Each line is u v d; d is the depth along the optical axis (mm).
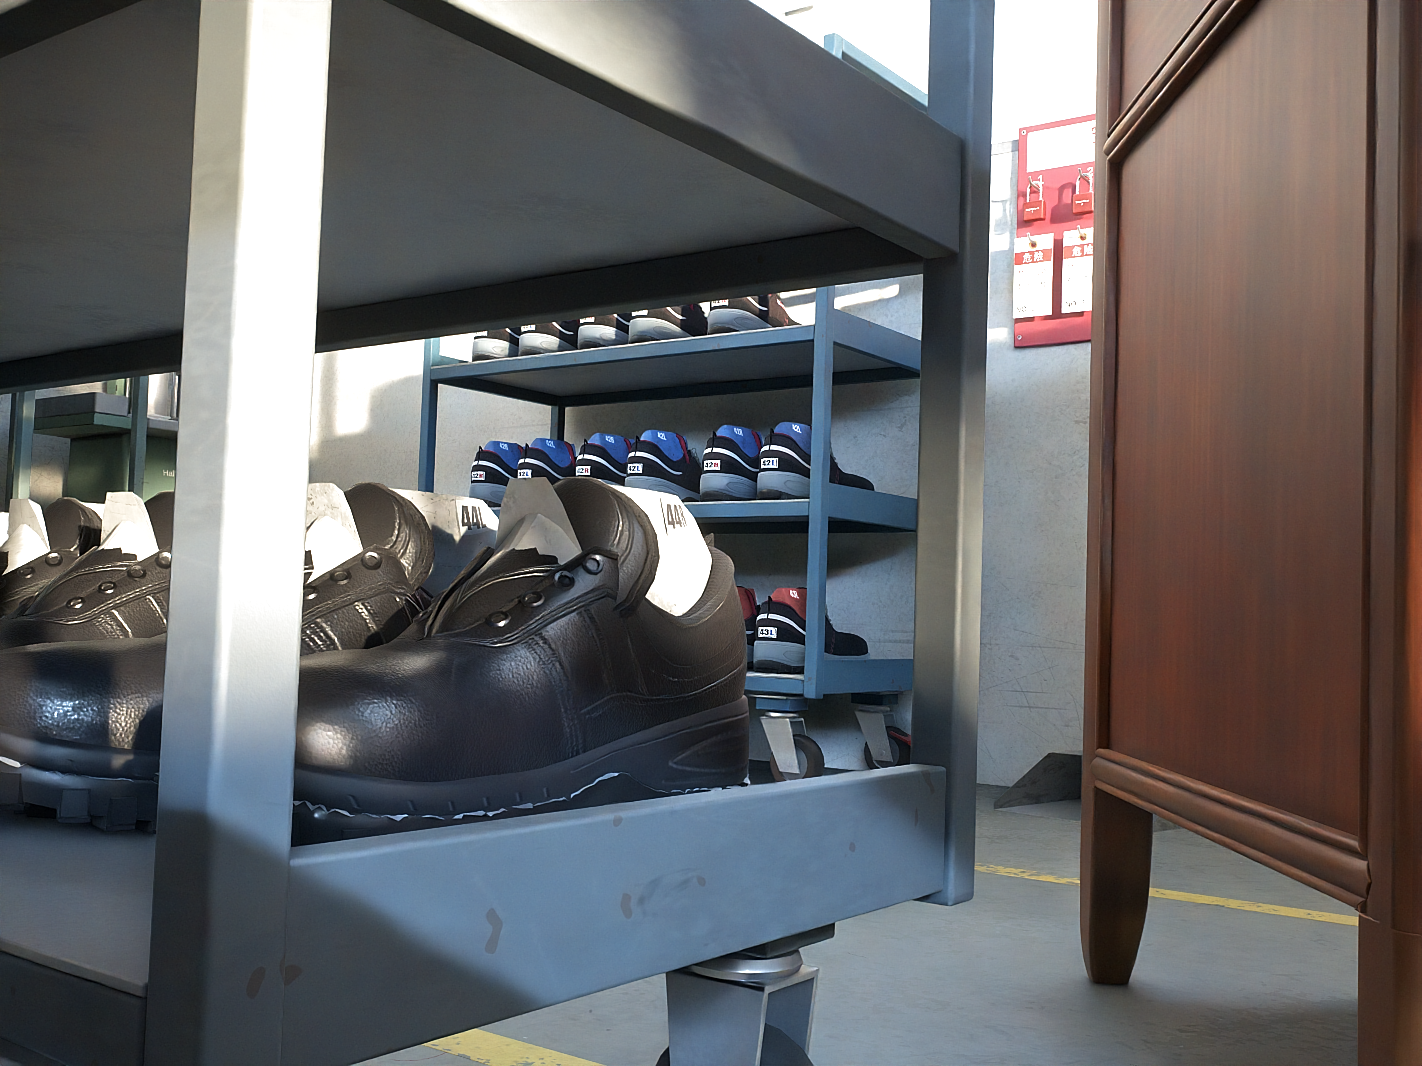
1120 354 1177
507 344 2934
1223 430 921
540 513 626
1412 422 647
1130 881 1172
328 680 493
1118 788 1113
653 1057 945
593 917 459
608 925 465
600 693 601
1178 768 990
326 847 385
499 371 2836
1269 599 832
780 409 2972
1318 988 1190
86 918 422
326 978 373
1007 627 2638
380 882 388
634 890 476
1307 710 772
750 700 2972
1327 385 760
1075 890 1599
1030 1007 1101
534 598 590
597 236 750
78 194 704
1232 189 919
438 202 697
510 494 634
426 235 760
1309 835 743
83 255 830
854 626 2834
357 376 3792
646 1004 1073
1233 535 896
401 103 561
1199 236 982
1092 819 1177
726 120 520
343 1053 377
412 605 683
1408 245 654
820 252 726
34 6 423
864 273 713
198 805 344
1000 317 2686
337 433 3827
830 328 2391
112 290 922
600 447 2742
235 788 346
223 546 345
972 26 677
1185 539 991
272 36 356
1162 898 1569
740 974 663
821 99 573
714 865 512
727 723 674
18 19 433
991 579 2664
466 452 3526
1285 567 810
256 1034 351
